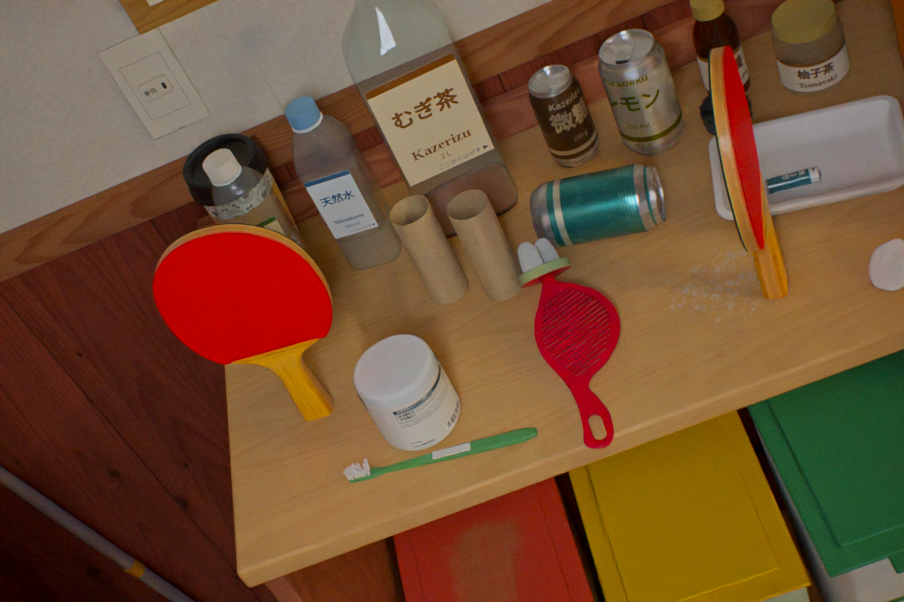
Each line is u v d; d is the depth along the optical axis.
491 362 1.238
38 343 1.580
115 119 1.400
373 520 1.162
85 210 1.449
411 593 1.611
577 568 1.547
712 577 1.467
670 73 1.306
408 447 1.190
